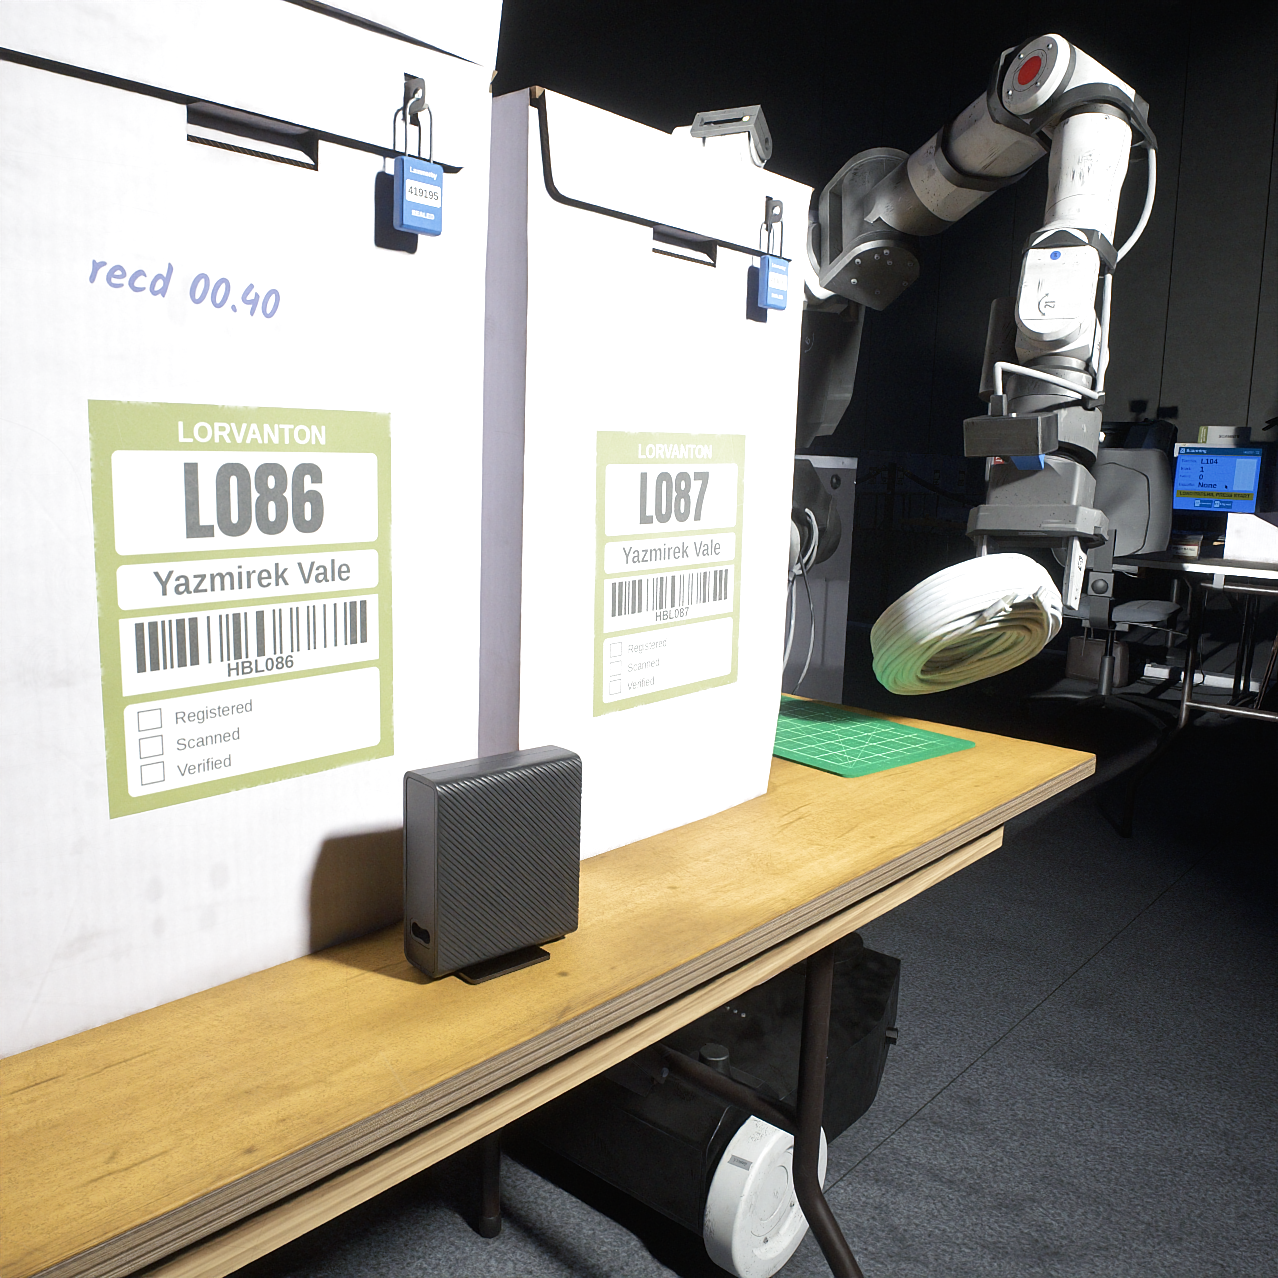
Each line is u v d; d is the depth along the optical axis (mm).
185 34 413
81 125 394
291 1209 403
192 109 436
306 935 516
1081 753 948
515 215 567
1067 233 971
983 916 2401
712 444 696
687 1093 1314
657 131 616
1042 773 880
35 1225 326
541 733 617
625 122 597
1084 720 4373
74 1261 317
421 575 541
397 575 530
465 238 534
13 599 399
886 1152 1550
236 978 490
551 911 530
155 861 454
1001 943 2264
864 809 772
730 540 723
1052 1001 2016
